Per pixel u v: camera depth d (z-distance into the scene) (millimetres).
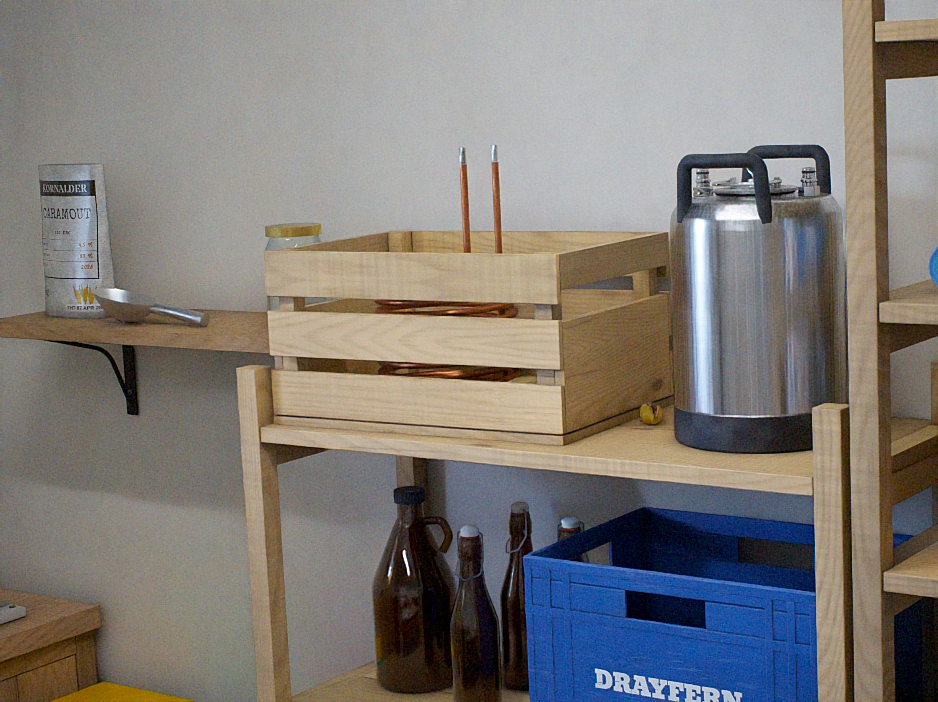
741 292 2247
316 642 3126
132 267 3249
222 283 3132
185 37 3102
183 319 2936
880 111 2038
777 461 2225
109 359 3242
